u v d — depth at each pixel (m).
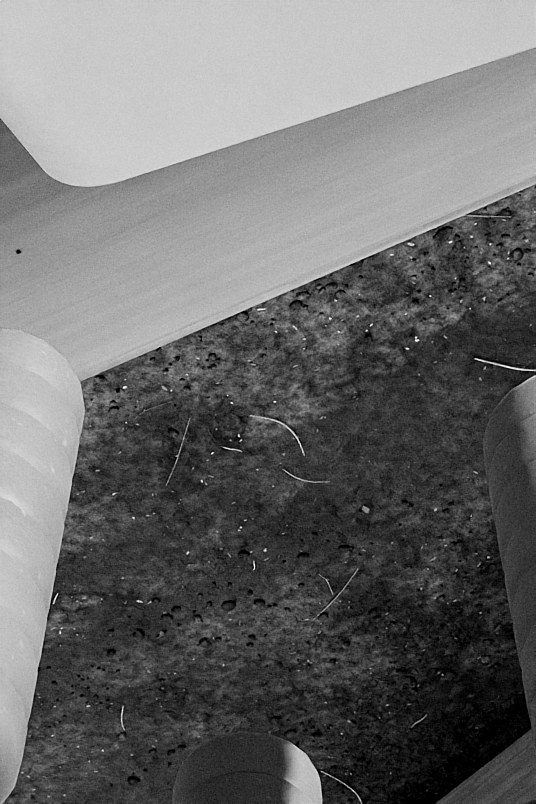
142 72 0.296
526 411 0.184
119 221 0.370
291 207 0.372
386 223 0.377
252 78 0.296
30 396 0.178
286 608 1.920
